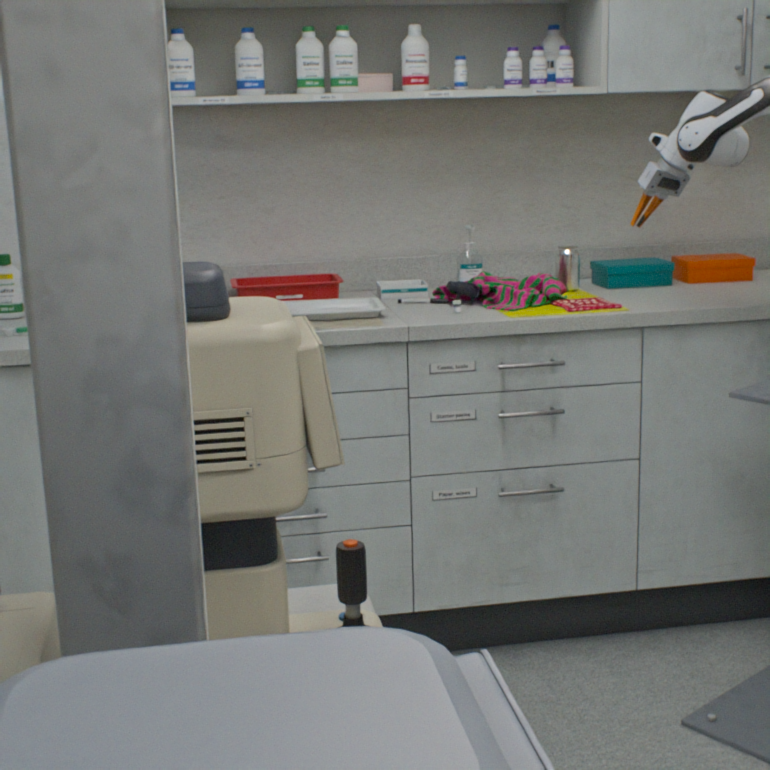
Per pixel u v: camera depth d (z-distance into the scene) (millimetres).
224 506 1112
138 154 721
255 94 2895
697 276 3222
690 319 2833
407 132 3212
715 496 2980
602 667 2909
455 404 2802
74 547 771
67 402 749
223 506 1112
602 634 3087
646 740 2569
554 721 2660
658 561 2995
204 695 428
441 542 2878
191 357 1080
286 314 1168
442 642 3011
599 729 2620
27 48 696
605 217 3365
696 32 2981
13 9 690
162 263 739
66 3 694
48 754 391
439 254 3306
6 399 2617
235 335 1087
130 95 713
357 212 3238
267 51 3092
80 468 760
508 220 3318
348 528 2828
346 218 3237
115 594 784
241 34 2875
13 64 697
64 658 465
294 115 3149
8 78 699
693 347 2875
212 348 1082
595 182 3336
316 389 1131
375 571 2866
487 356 2789
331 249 3250
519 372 2812
